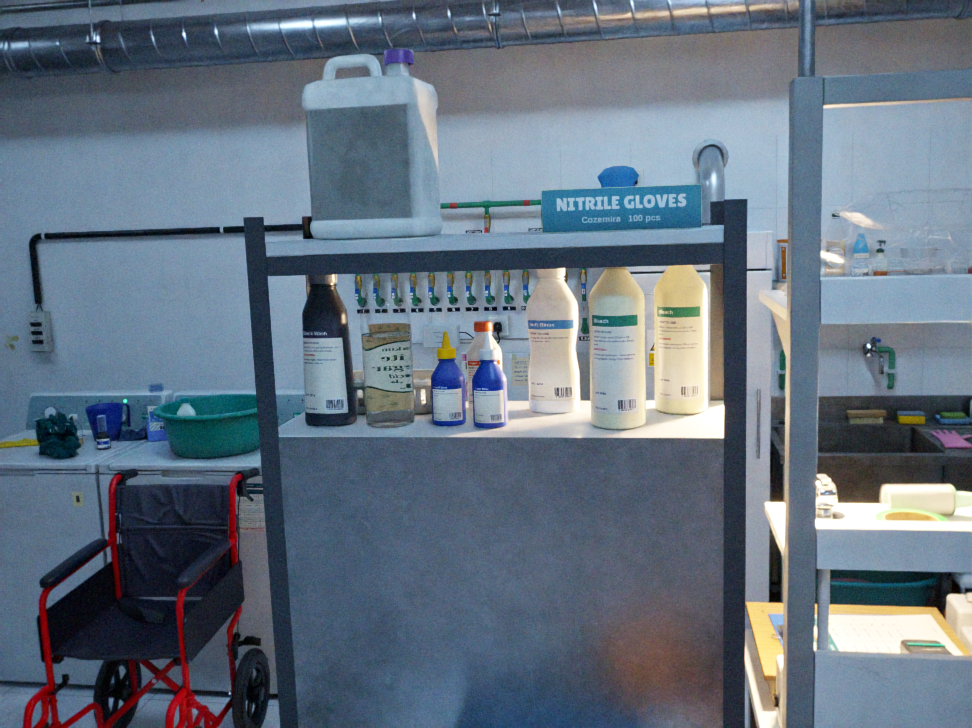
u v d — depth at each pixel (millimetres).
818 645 1439
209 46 3851
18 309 4652
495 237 1393
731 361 1364
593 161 4101
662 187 1433
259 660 3444
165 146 4406
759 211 4024
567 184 4134
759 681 1894
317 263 1442
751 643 2060
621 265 1371
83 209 4518
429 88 1522
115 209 4492
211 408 3997
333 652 1534
